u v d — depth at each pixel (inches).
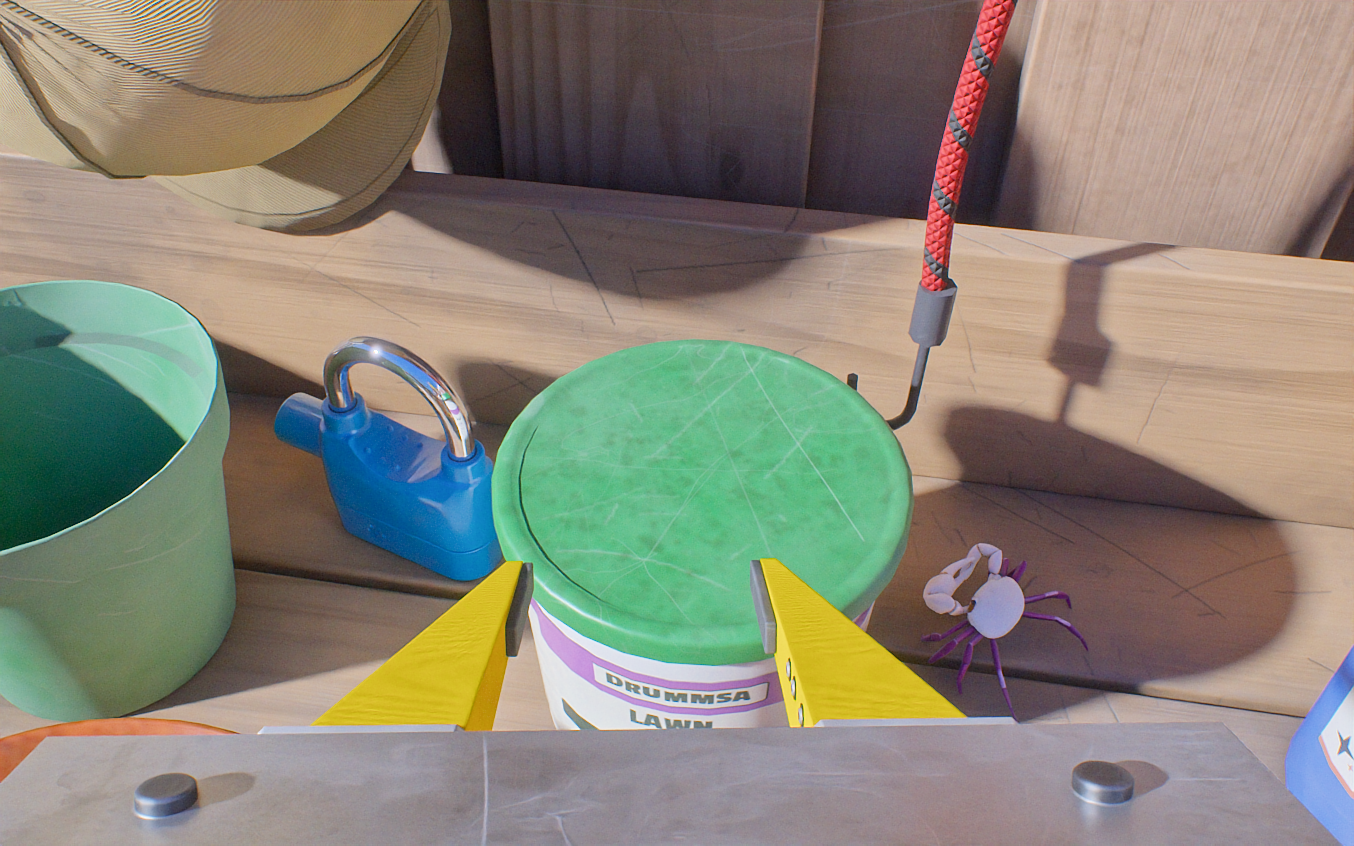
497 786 5.11
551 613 13.75
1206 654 18.35
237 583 19.25
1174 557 19.68
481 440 21.52
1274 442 19.11
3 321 17.49
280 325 20.97
